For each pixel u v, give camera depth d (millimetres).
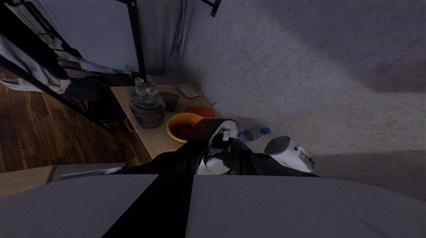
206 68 559
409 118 211
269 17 296
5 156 644
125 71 1048
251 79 409
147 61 566
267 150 285
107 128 864
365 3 194
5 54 568
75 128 857
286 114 373
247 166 60
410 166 235
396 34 186
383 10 185
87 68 880
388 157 251
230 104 546
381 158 260
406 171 241
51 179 253
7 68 296
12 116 751
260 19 312
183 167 59
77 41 429
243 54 390
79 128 867
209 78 575
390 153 247
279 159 264
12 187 221
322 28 240
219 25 408
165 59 567
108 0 343
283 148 254
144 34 454
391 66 202
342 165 321
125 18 401
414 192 246
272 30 303
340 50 235
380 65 209
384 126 237
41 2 322
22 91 851
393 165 251
